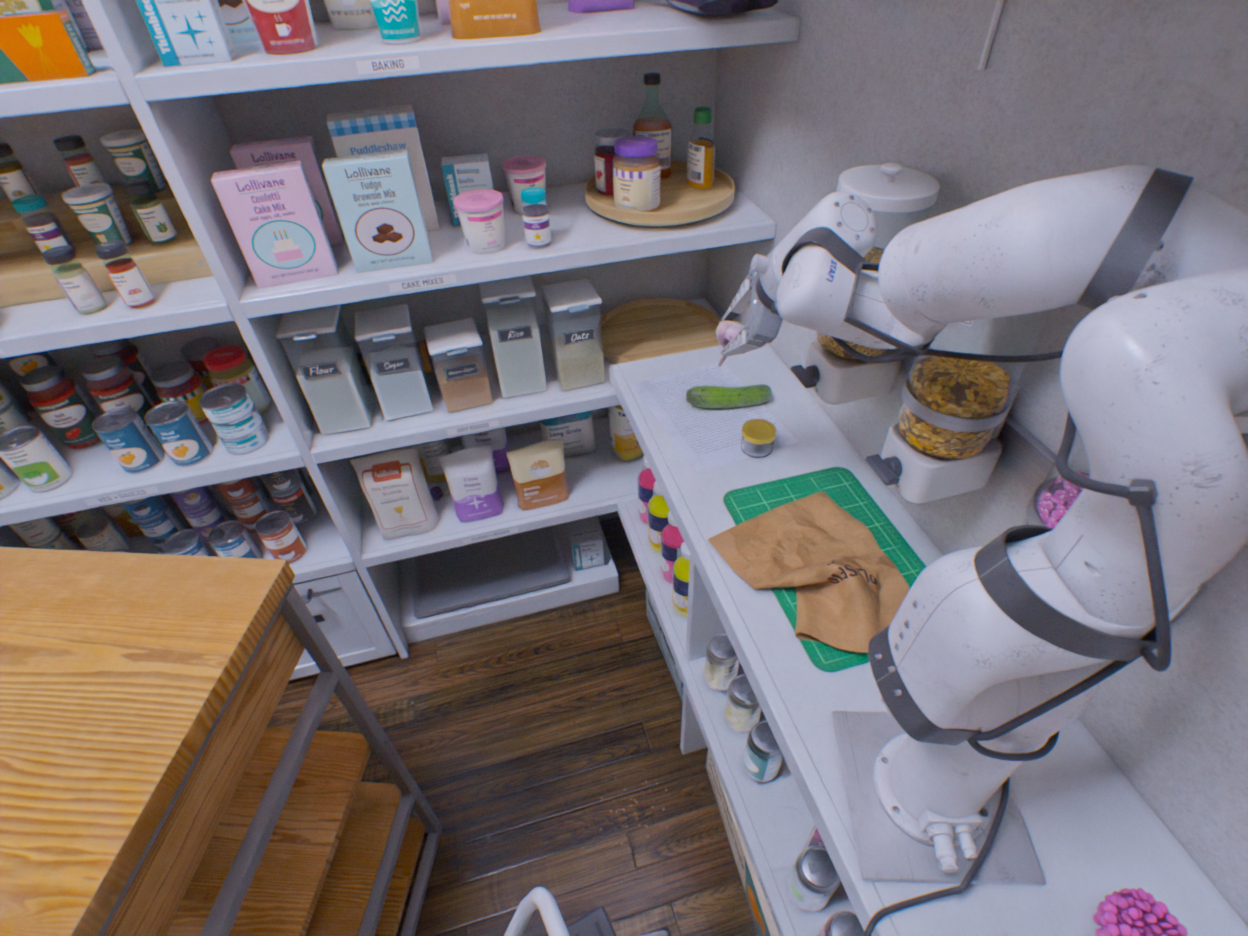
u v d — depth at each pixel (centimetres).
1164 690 68.7
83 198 107.8
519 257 121.2
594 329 139.4
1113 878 68.1
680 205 132.1
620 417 170.6
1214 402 32.0
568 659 186.4
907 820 71.2
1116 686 74.6
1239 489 33.1
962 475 81.9
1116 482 36.6
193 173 102.7
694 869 146.5
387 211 112.5
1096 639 42.4
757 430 116.4
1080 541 42.0
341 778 116.0
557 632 193.1
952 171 82.5
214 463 132.8
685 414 127.8
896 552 100.8
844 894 104.1
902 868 68.7
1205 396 32.0
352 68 94.5
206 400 128.9
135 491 128.8
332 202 125.4
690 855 148.6
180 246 115.7
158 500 153.6
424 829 149.2
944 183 84.3
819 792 75.4
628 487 173.8
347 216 111.4
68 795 64.7
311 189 120.4
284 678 93.3
